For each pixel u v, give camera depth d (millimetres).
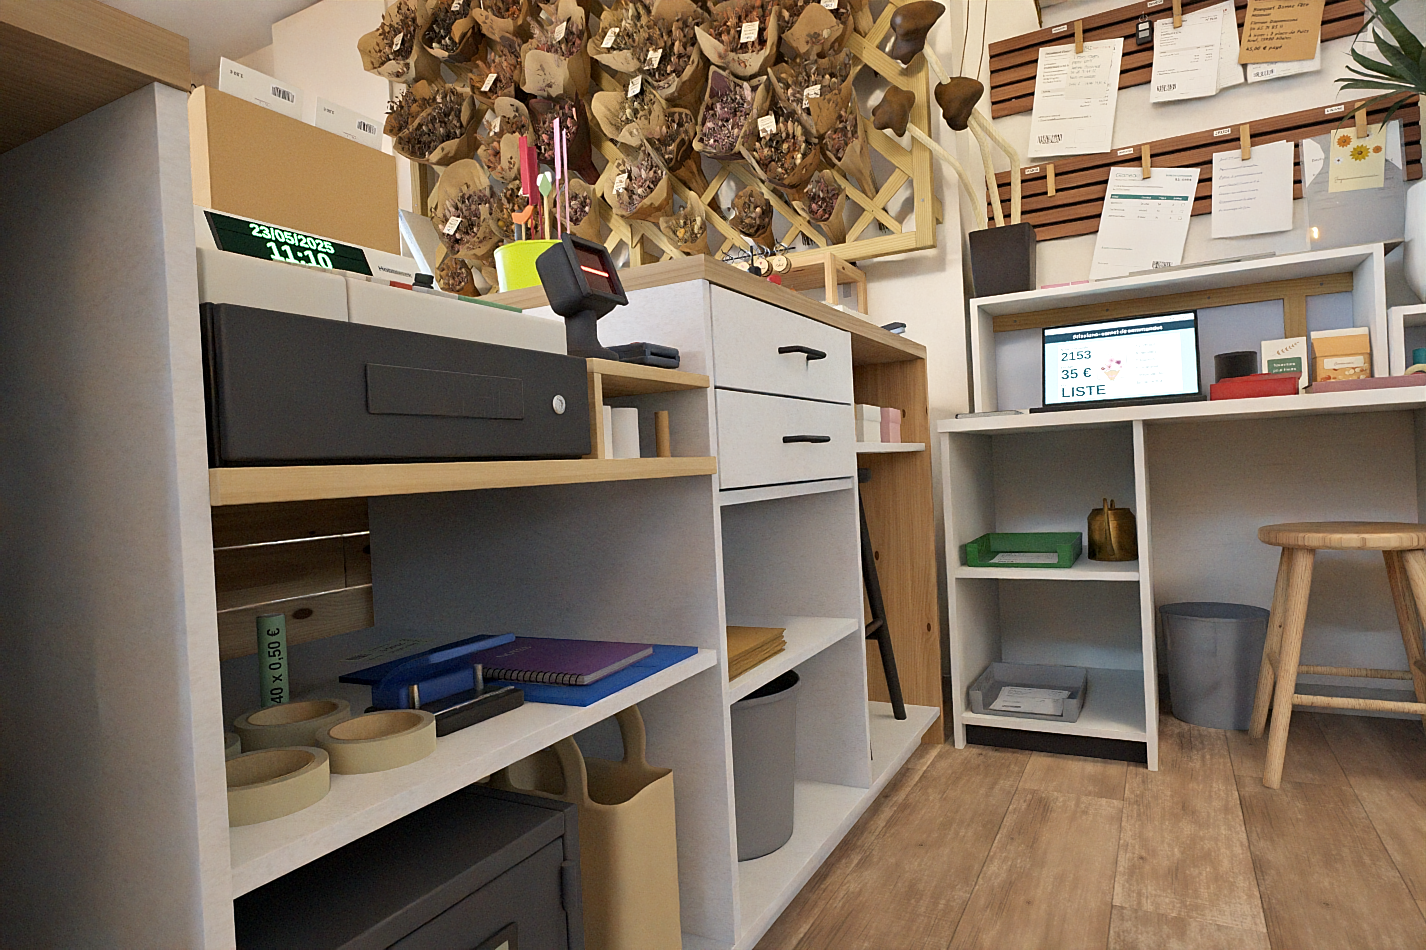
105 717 522
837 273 2313
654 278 1065
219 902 487
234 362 500
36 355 548
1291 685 1653
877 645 2060
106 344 506
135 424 494
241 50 3710
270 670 835
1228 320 2153
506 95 2680
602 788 1049
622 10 2513
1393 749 1821
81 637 533
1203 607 2192
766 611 1602
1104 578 1804
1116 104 2264
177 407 477
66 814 550
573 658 940
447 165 2856
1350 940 1139
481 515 1220
